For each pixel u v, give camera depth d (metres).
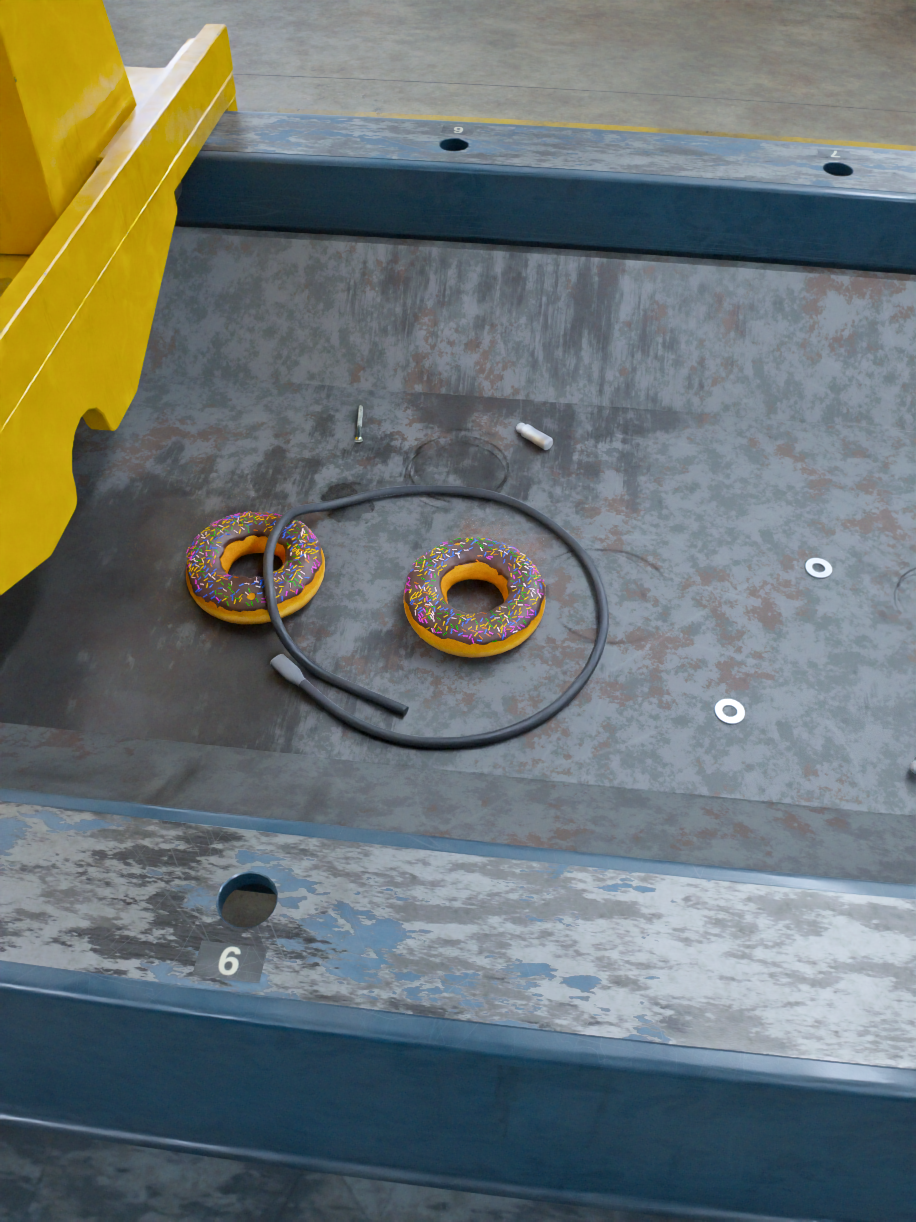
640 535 0.847
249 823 0.506
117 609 0.795
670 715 0.732
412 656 0.766
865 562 0.828
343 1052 0.457
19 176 0.747
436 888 0.483
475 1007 0.447
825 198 0.916
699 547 0.838
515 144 0.966
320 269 0.988
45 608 0.796
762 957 0.461
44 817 0.506
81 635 0.778
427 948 0.464
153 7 3.846
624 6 3.837
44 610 0.794
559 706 0.729
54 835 0.500
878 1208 0.560
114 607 0.796
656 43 3.605
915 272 1.050
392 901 0.479
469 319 0.973
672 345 0.957
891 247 0.942
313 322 0.983
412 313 0.977
